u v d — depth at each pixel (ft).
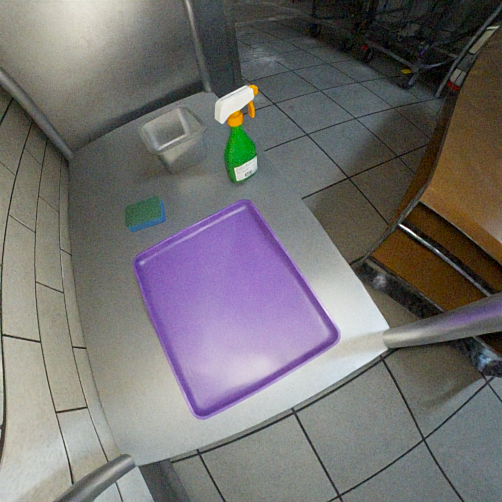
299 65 4.269
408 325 1.089
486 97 1.401
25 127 1.876
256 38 5.201
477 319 0.590
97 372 1.421
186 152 1.910
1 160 1.423
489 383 1.700
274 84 3.970
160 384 1.366
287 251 1.647
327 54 4.493
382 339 1.338
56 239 2.002
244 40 5.188
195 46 2.036
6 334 1.037
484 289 1.164
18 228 1.486
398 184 2.789
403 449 1.613
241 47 4.964
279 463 1.735
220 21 2.038
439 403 1.727
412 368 1.926
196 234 1.764
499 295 0.516
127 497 1.166
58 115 2.102
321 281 1.535
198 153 1.994
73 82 1.896
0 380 0.867
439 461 1.511
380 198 2.727
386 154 3.017
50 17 1.392
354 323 1.401
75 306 1.895
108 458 1.264
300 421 1.885
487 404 1.629
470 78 1.543
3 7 1.309
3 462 0.751
